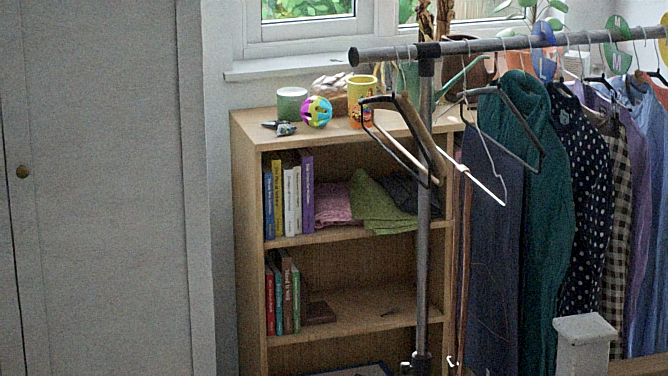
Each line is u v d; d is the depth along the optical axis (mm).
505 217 2616
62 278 3379
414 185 3976
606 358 2451
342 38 4096
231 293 4153
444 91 3910
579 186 2594
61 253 3357
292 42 4056
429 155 2604
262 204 3816
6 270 3323
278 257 3893
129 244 3401
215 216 4057
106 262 3399
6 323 3368
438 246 4020
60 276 3376
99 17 3194
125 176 3340
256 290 3853
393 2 4104
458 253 2684
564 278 2689
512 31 3899
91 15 3187
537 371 2709
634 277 2596
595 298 2593
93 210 3345
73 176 3302
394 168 4142
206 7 3843
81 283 3398
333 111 3865
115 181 3337
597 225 2528
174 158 3361
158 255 3432
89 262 3386
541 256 2588
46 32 3169
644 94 2686
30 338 3399
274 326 3923
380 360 4348
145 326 3485
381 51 2509
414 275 4255
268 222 3802
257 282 3829
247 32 4023
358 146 4085
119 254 3402
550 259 2539
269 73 3928
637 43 4097
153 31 3242
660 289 2666
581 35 2614
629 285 2617
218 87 3930
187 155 3361
